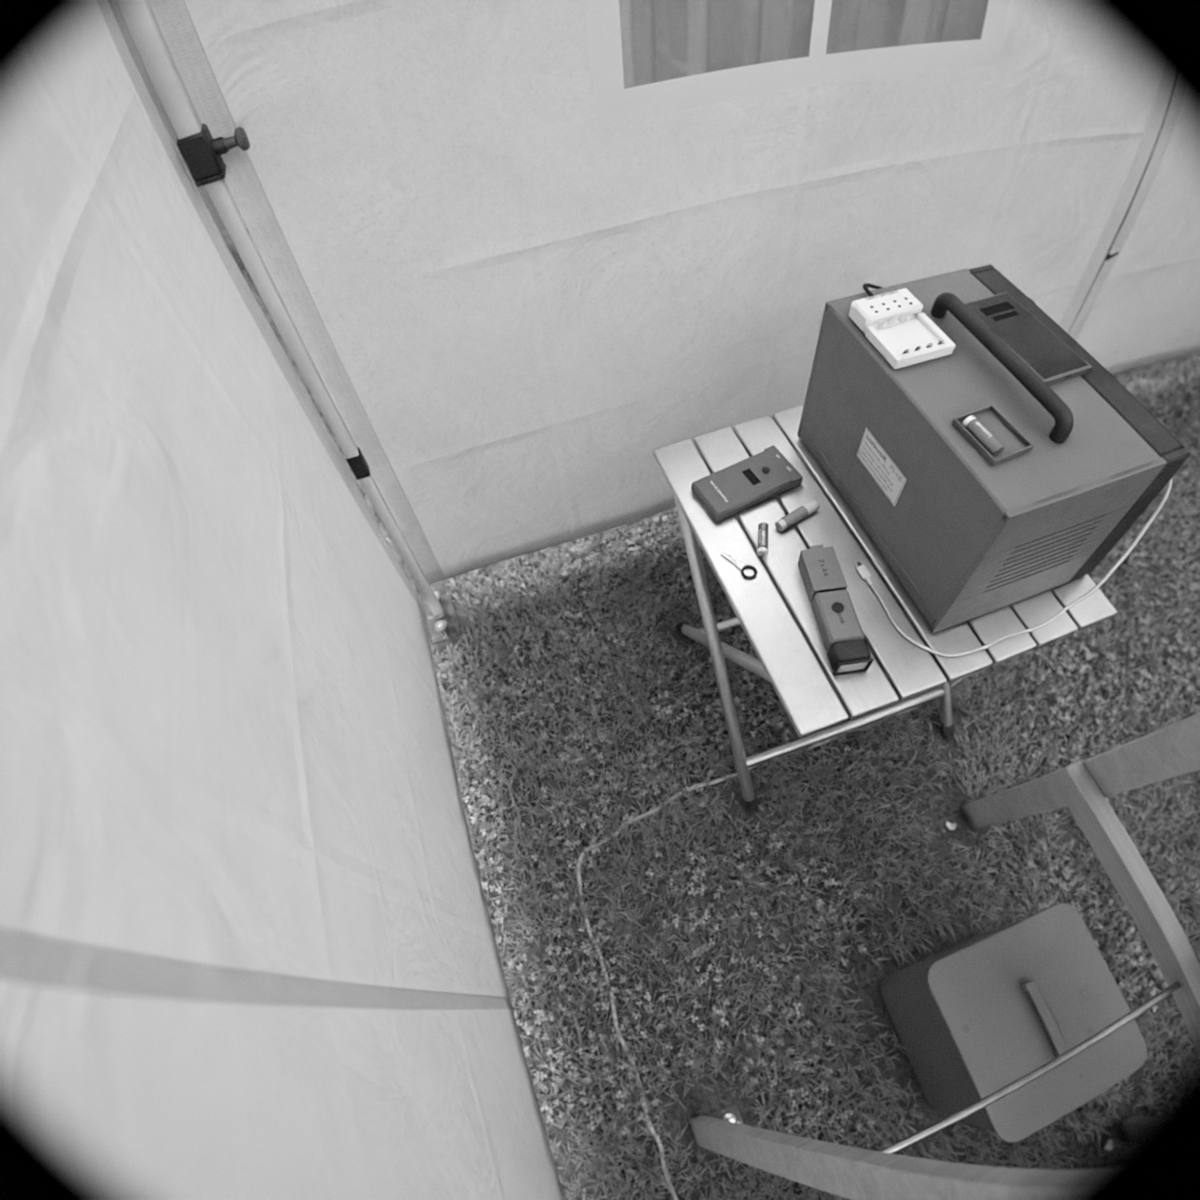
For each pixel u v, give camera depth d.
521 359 1.058
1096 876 1.103
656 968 1.083
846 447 0.881
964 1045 0.775
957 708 1.291
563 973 1.097
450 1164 0.531
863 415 0.818
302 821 0.506
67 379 0.360
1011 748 1.242
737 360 1.202
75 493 0.342
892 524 0.832
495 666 1.439
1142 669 1.293
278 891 0.429
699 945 1.114
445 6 0.651
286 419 0.823
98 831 0.281
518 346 1.037
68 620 0.307
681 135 0.844
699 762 1.283
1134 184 1.101
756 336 1.169
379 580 1.080
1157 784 1.152
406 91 0.710
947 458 0.688
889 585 0.866
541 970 1.109
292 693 0.573
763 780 1.245
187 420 0.520
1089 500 0.652
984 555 0.677
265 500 0.654
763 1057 1.023
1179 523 1.454
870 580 0.865
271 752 0.493
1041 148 0.997
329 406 0.978
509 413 1.139
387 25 0.650
